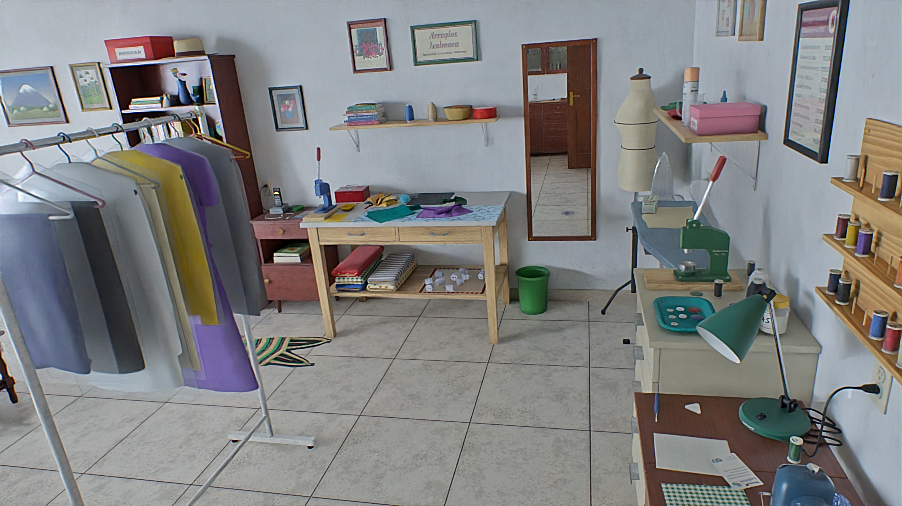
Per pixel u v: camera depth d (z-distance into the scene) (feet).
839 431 4.590
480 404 9.618
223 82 12.525
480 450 8.512
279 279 13.311
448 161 12.713
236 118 12.992
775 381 5.206
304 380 10.770
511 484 7.802
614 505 7.314
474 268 12.892
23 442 9.564
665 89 11.303
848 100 4.484
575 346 11.220
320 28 12.309
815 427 4.671
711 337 4.509
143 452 9.069
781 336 5.179
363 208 12.123
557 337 11.618
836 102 4.699
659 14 10.884
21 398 10.918
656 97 11.386
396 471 8.217
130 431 9.633
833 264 4.754
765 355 5.143
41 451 9.292
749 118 6.514
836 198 4.698
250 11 12.501
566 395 9.679
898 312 3.691
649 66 11.223
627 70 11.330
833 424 4.689
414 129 12.628
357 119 12.203
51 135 14.656
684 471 4.309
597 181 12.182
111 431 9.674
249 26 12.618
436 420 9.290
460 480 7.948
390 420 9.382
